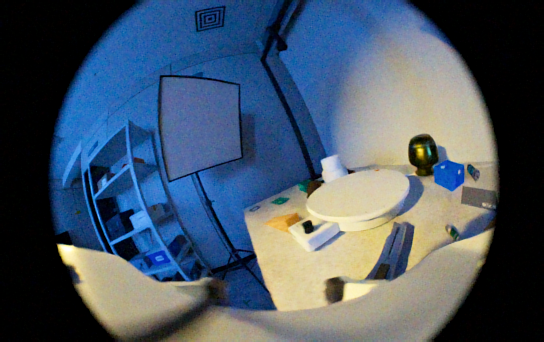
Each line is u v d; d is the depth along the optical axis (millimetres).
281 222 347
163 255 752
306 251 243
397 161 491
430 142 179
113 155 676
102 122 604
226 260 1283
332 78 628
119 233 548
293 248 269
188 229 1162
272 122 1407
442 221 88
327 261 193
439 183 153
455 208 72
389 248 127
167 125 466
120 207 832
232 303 755
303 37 566
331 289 55
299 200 560
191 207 1176
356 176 389
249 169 1349
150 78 871
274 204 640
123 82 568
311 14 353
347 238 224
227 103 734
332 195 335
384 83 363
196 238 1187
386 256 118
